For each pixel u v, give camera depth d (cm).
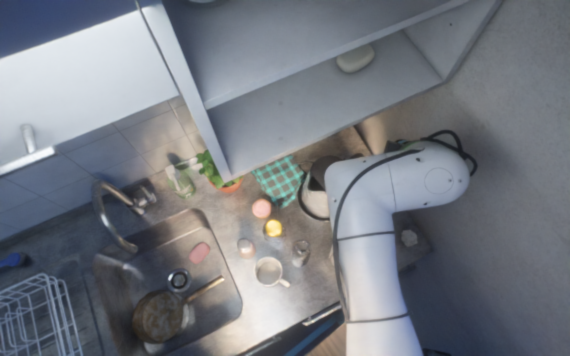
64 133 39.7
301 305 113.6
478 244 97.4
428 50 76.7
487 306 106.8
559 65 56.5
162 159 120.2
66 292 114.5
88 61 33.3
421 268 140.1
